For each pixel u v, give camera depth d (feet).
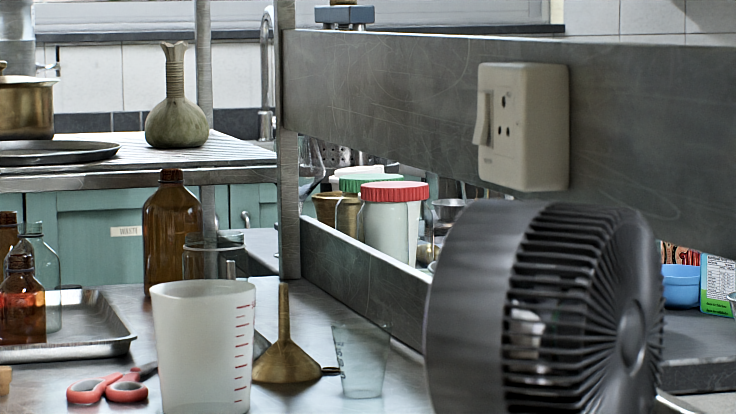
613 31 16.680
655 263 3.637
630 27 16.719
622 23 16.694
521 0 16.910
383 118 6.055
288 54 7.481
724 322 7.098
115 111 15.517
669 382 6.368
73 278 13.678
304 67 7.197
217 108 15.745
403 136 5.823
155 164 7.996
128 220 13.740
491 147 4.560
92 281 13.718
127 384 5.484
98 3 15.796
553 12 16.789
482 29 16.289
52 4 15.694
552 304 3.534
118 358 6.038
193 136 8.735
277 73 7.634
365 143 6.303
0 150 8.680
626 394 3.494
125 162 8.003
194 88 15.727
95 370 5.842
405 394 5.414
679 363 6.373
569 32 16.569
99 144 8.602
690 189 3.719
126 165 7.964
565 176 4.381
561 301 3.601
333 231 7.271
